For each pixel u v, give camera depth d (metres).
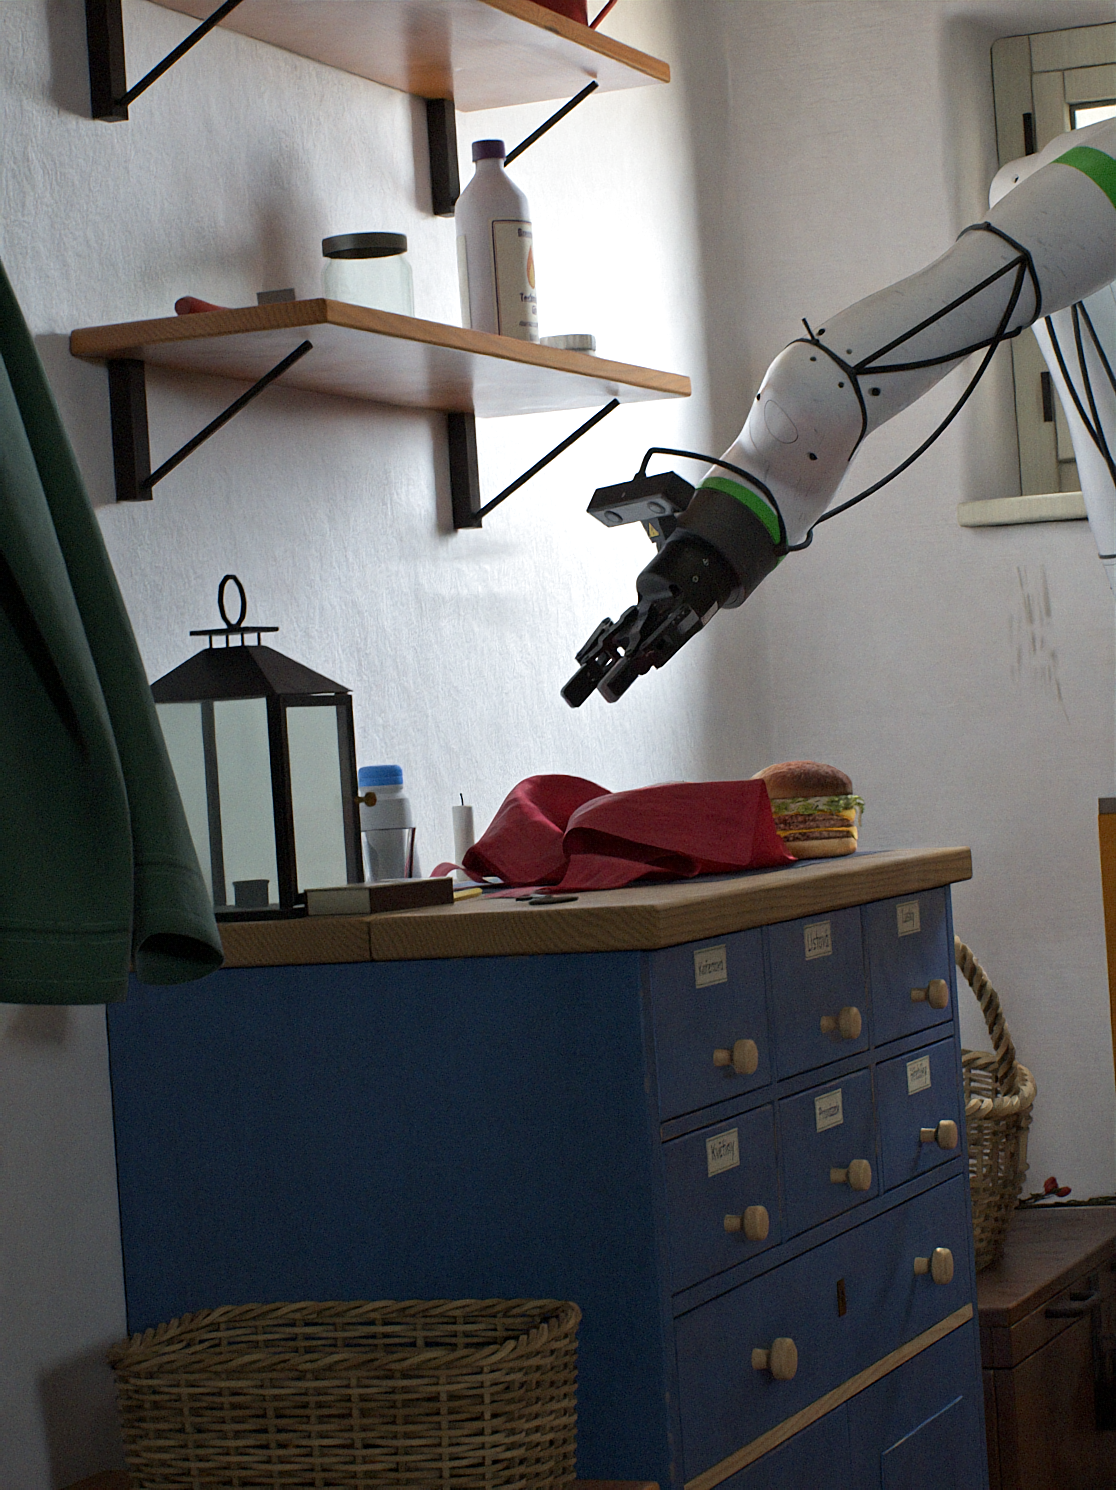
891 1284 3.013
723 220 4.139
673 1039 2.557
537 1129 2.537
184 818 2.218
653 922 2.489
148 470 2.748
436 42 3.073
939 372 3.108
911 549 4.088
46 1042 2.594
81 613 2.218
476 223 3.186
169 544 2.819
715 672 4.015
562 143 3.675
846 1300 2.895
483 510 3.340
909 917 3.129
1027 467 4.238
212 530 2.890
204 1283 2.643
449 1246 2.565
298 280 3.068
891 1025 3.060
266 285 3.010
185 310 2.688
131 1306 2.668
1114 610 3.998
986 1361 3.332
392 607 3.209
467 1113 2.557
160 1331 2.433
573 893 2.768
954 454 4.066
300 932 2.595
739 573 3.112
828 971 2.905
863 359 3.055
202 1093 2.640
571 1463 2.391
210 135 2.929
